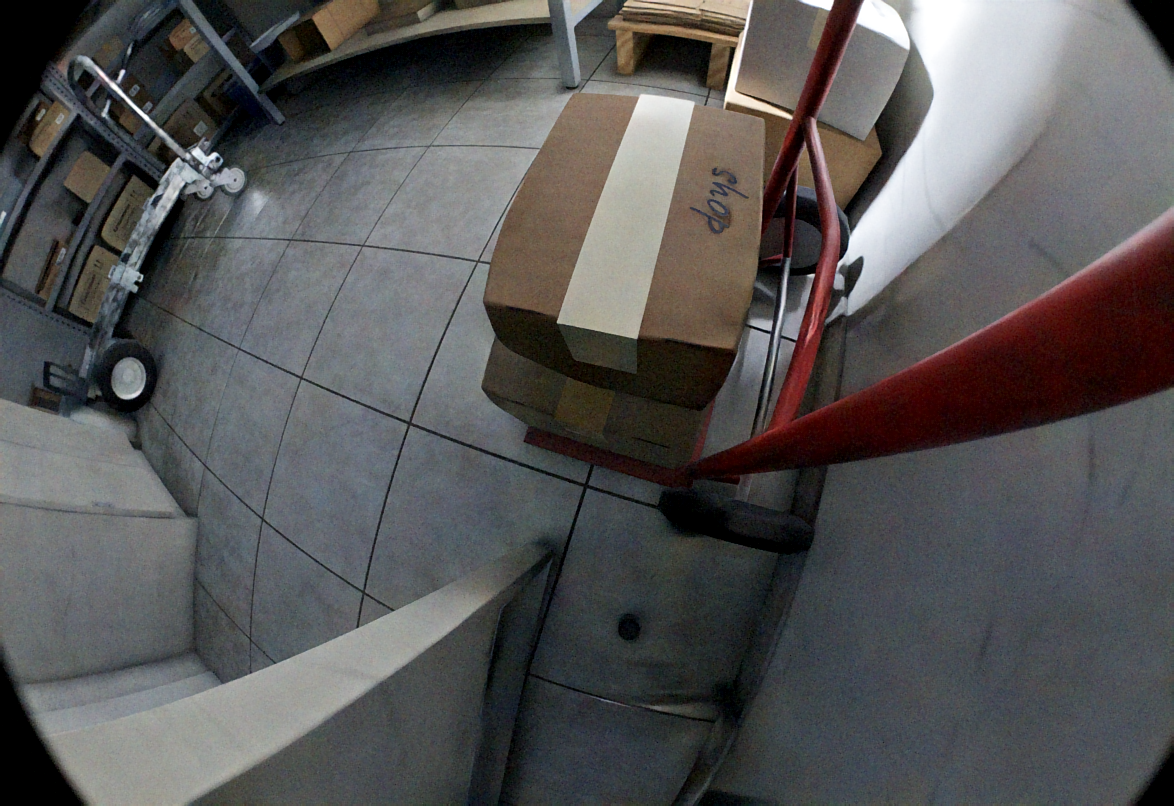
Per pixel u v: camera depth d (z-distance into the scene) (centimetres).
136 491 42.2
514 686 40.9
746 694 41.2
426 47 91.8
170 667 37.1
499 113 75.4
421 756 15.6
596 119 25.0
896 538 27.5
